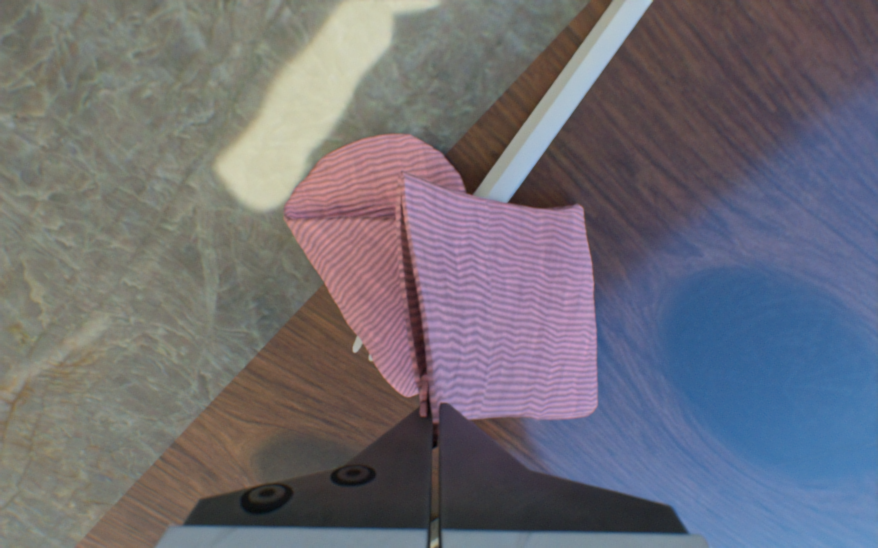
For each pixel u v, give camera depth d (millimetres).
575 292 174
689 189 177
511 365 158
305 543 65
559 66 159
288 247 191
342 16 153
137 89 165
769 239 185
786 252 187
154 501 264
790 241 185
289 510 74
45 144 175
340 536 67
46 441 244
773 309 199
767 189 176
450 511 74
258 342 212
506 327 157
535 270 167
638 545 66
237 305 204
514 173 162
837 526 258
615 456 239
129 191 182
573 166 174
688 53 156
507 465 90
